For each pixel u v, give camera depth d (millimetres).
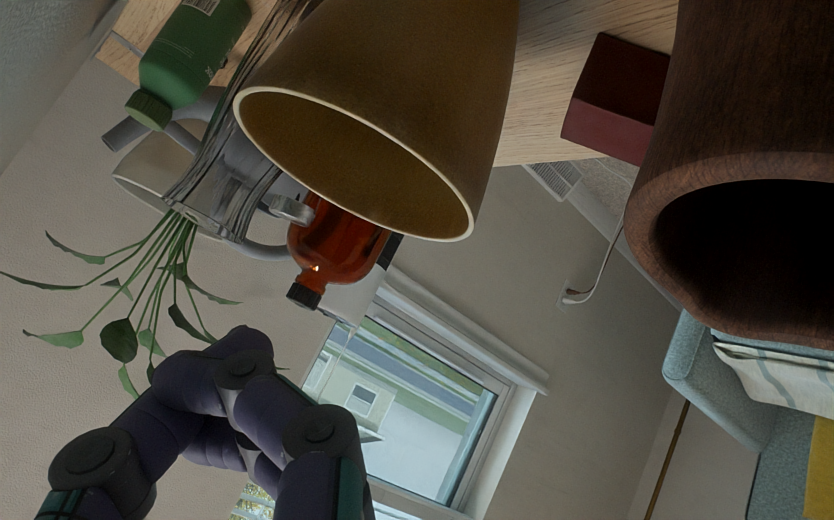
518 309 2087
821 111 138
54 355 1265
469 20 298
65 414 1284
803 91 143
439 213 378
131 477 97
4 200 1197
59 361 1271
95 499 90
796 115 141
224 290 1473
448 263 1888
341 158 400
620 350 2456
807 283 212
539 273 2139
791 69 147
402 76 271
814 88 142
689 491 2433
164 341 1396
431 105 274
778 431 2155
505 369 2037
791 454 2092
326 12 296
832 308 203
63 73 839
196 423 111
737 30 167
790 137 139
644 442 2603
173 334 1407
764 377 1744
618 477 2504
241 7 527
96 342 1311
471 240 1939
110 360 1330
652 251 204
